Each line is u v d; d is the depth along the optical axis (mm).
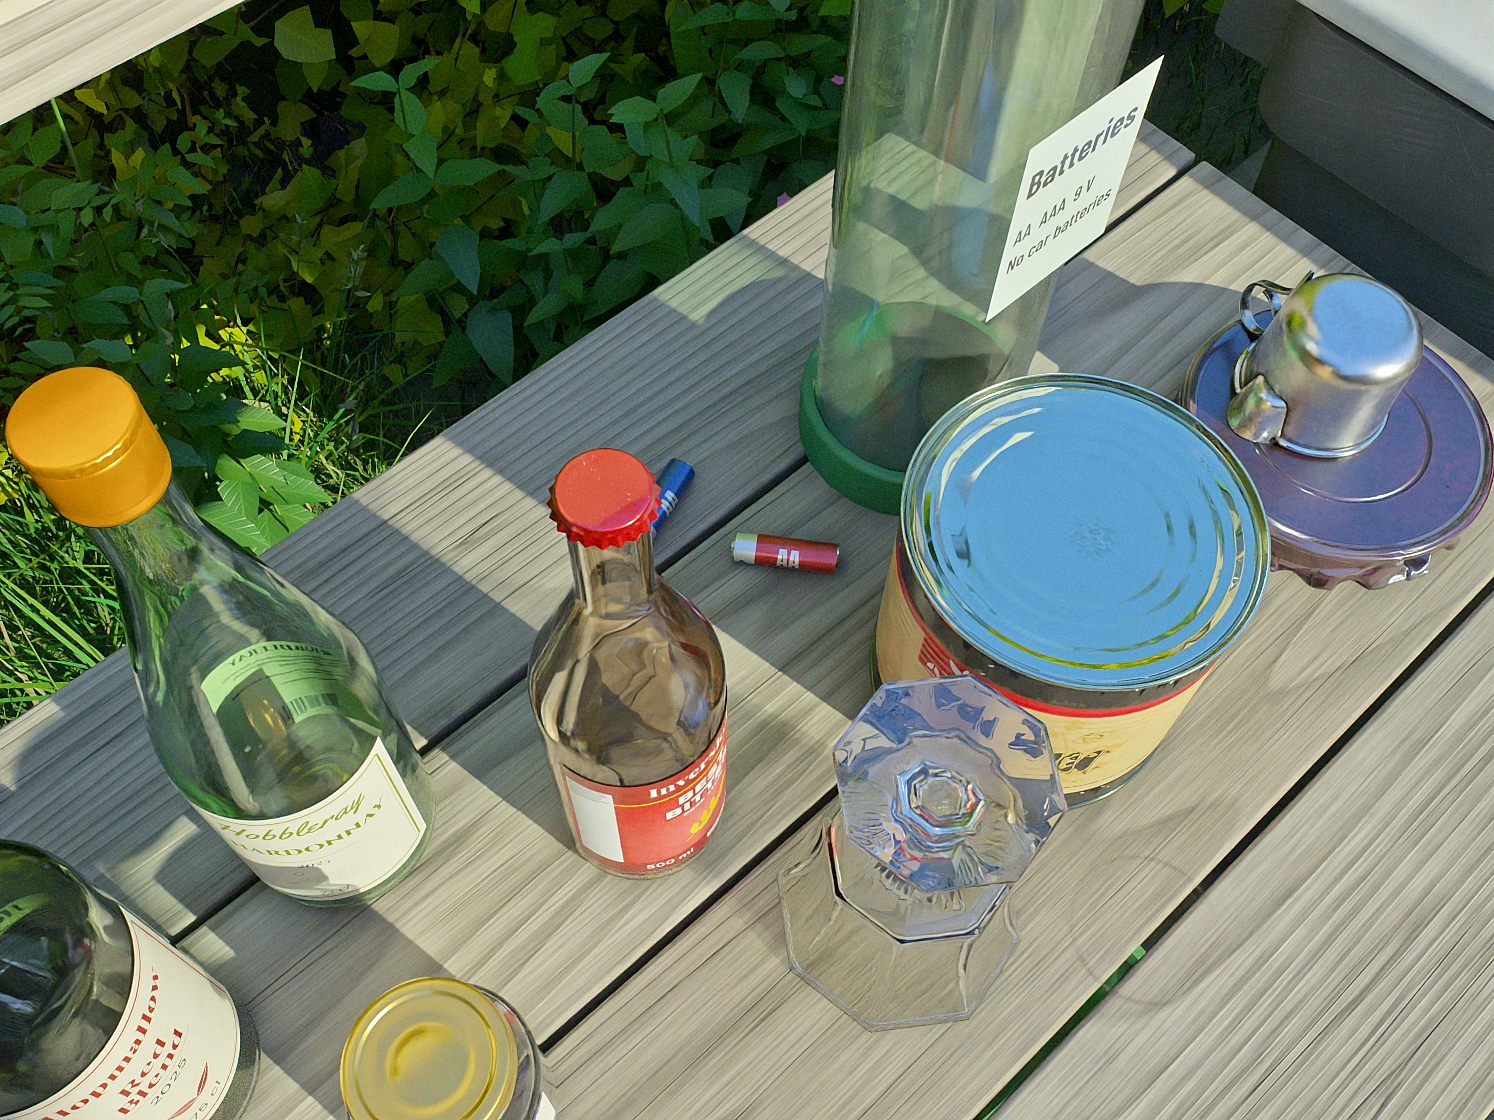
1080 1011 1198
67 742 623
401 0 1494
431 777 617
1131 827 611
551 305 1398
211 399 1267
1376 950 586
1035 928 588
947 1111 552
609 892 593
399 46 1539
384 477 695
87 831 603
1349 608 666
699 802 538
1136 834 609
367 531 679
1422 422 687
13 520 1580
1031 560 531
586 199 1389
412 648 648
